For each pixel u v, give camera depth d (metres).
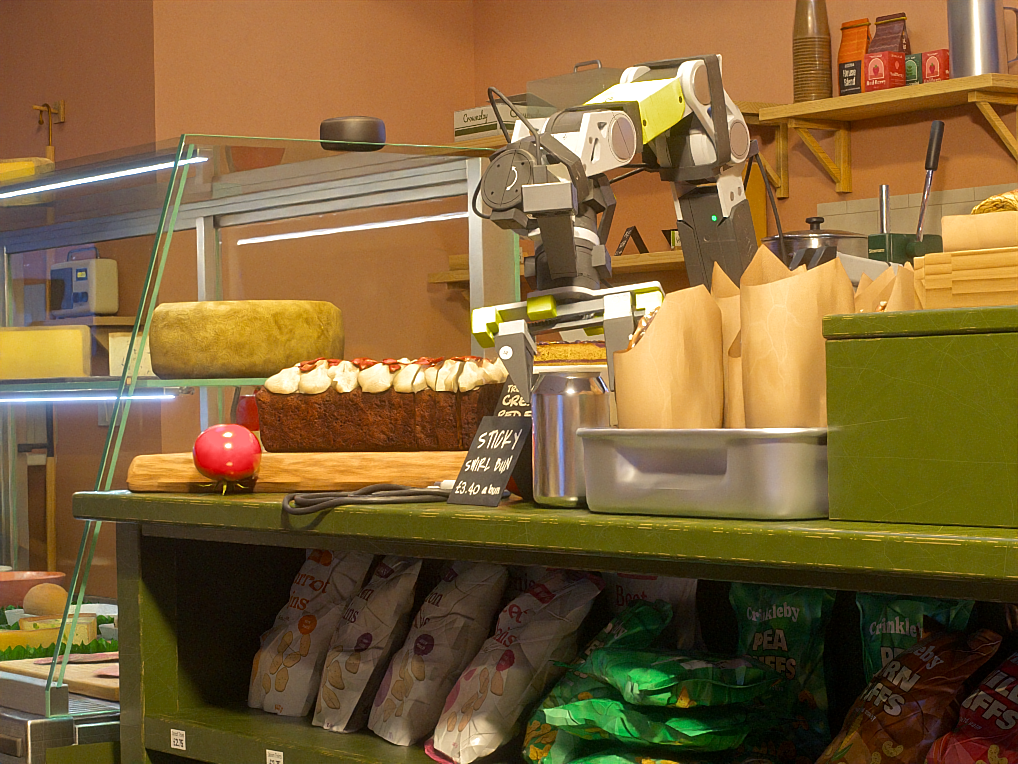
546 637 2.213
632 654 1.993
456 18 6.870
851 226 5.667
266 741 2.393
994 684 1.793
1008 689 1.781
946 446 1.698
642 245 6.079
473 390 2.493
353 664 2.458
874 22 5.608
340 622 2.515
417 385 2.510
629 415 1.953
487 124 6.462
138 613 2.606
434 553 2.153
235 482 2.491
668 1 6.205
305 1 6.585
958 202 5.392
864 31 5.542
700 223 2.344
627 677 1.955
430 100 6.815
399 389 2.517
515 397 2.474
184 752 2.530
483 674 2.250
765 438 1.796
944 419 1.699
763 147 5.923
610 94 2.248
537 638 2.218
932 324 1.704
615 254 6.124
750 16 5.953
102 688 2.858
